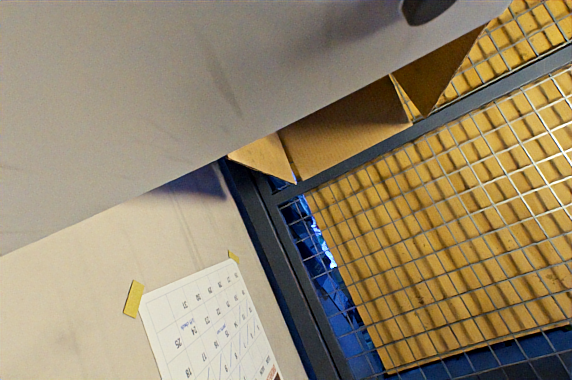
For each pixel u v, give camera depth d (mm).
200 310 478
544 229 693
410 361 741
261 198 811
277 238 782
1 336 253
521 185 705
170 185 562
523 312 695
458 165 734
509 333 700
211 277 547
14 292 272
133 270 392
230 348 509
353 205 785
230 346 511
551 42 708
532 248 696
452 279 727
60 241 325
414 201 752
